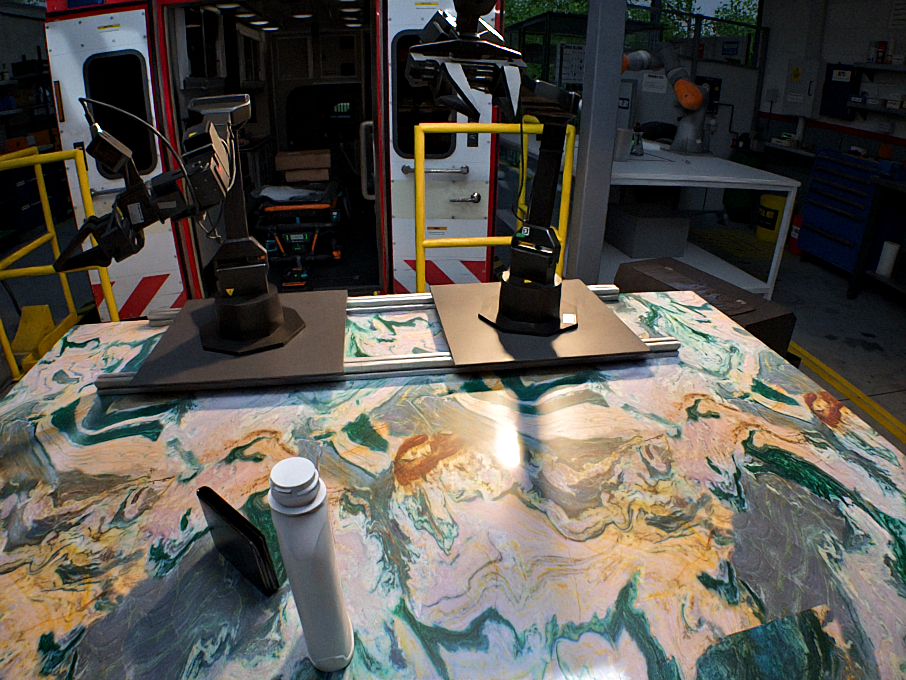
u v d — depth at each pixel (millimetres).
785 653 455
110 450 730
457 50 591
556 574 564
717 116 4829
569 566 574
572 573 565
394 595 538
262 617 504
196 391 885
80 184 1917
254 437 776
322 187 4020
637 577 557
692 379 942
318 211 3705
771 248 4378
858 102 3405
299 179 4236
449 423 820
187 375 864
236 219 922
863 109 3511
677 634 488
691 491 679
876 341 2741
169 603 507
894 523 598
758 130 4583
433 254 3020
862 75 3497
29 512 600
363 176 3053
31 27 4929
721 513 640
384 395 888
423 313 1188
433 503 664
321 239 4277
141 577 533
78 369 941
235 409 840
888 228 3314
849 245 3434
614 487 691
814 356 2565
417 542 606
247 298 958
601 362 997
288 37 5289
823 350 2628
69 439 746
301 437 780
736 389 911
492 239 2333
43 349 2459
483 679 453
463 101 573
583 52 6238
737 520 628
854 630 467
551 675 456
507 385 921
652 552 588
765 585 534
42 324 2615
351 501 664
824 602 504
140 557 559
